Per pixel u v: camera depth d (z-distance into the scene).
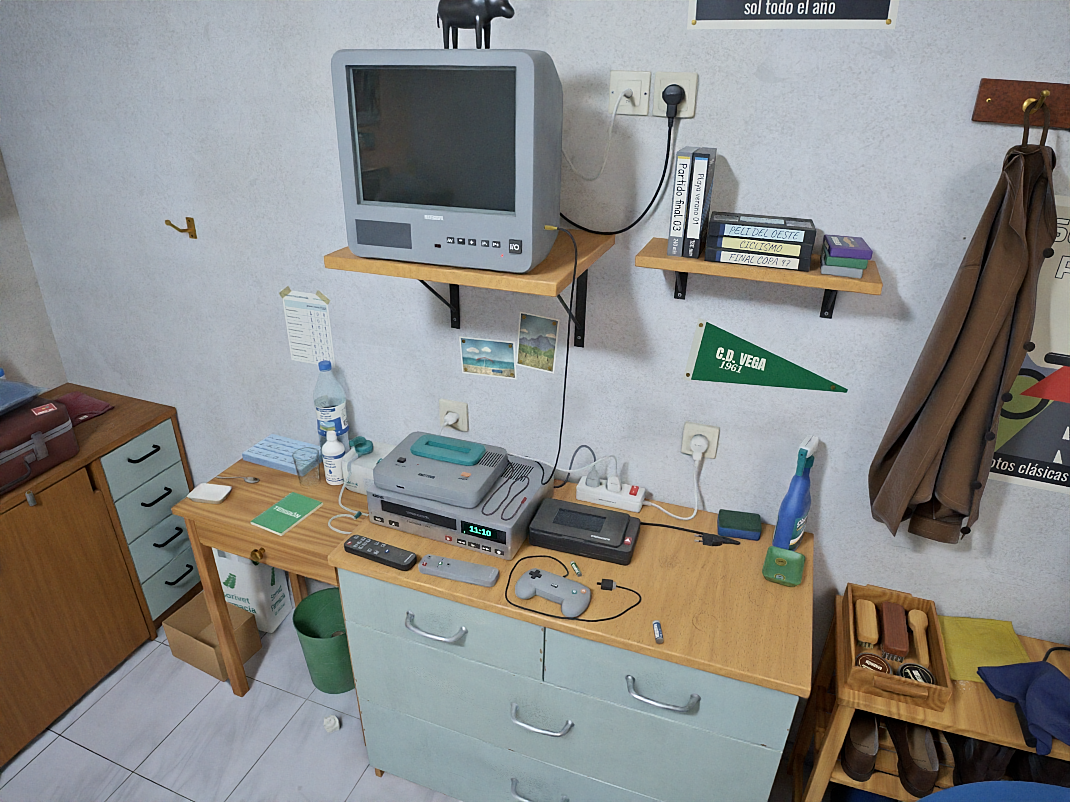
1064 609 1.452
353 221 1.207
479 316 1.665
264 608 2.264
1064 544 1.395
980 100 1.122
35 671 1.856
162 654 2.217
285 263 1.804
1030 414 1.314
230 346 2.004
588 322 1.571
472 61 1.025
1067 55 1.063
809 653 1.245
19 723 1.827
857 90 1.195
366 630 1.552
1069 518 1.369
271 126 1.645
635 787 1.459
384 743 1.732
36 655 1.853
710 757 1.340
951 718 1.296
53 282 2.173
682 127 1.325
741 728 1.280
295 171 1.675
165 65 1.677
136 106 1.762
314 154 1.636
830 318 1.372
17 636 1.790
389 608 1.491
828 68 1.196
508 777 1.606
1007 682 1.357
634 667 1.309
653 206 1.410
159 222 1.901
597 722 1.411
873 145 1.222
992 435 1.187
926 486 1.260
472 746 1.602
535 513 1.565
